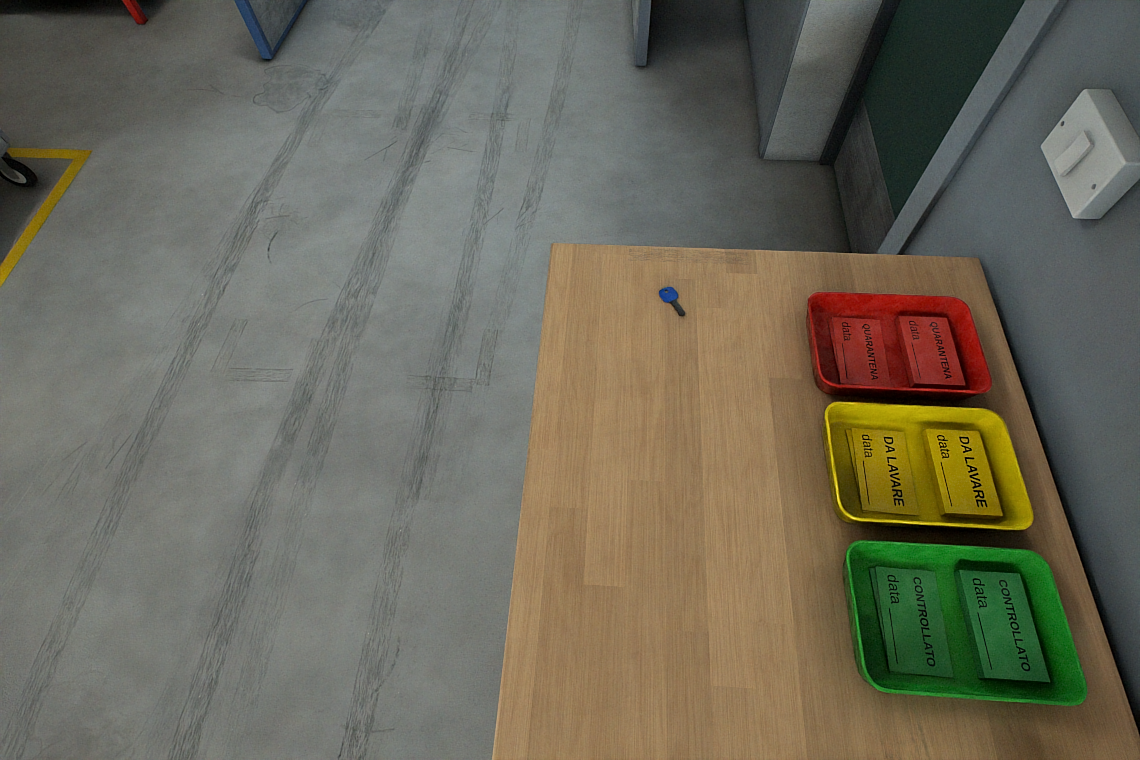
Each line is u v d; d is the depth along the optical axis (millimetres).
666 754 571
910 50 1649
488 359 1852
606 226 2110
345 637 1470
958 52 1412
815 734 576
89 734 1380
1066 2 738
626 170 2245
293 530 1603
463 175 2252
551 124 2382
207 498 1652
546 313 825
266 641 1469
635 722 584
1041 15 765
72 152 2364
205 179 2273
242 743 1365
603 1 2798
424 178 2249
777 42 2125
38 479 1691
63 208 2214
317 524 1610
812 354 767
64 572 1562
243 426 1758
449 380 1819
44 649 1472
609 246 882
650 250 877
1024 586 633
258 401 1798
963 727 576
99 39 2739
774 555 659
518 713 590
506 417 1753
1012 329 810
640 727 582
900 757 565
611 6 2777
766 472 706
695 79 2501
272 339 1907
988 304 816
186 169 2302
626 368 780
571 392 764
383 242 2097
